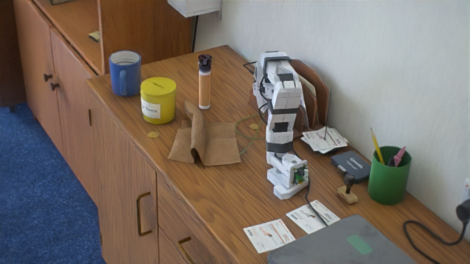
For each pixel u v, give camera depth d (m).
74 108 2.582
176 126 1.814
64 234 2.657
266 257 1.447
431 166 1.566
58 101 2.744
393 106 1.622
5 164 2.984
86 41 2.465
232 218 1.539
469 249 1.487
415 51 1.516
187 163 1.691
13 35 3.057
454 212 1.542
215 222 1.527
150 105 1.788
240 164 1.695
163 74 2.022
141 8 2.216
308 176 1.650
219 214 1.548
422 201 1.622
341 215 1.560
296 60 1.852
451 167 1.514
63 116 2.739
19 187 2.867
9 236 2.638
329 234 1.457
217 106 1.897
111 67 1.883
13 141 3.118
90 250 2.594
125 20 2.207
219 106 1.897
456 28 1.403
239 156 1.700
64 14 2.628
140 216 1.793
